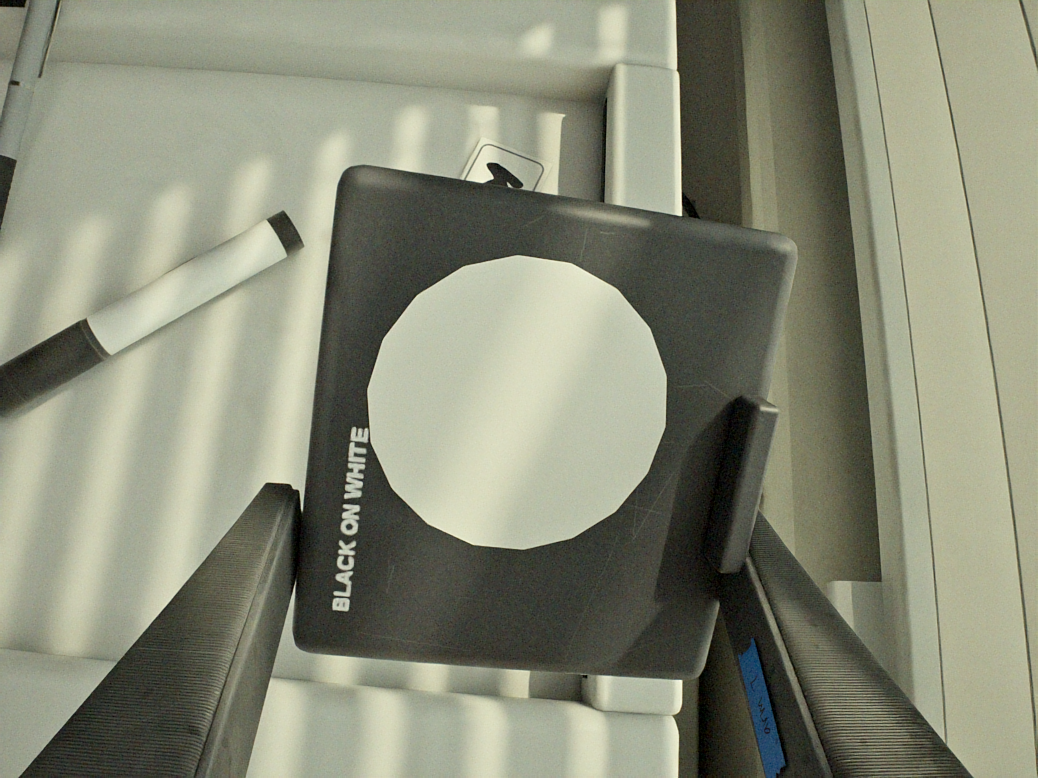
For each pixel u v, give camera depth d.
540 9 0.340
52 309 0.309
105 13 0.327
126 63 0.350
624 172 0.314
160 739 0.075
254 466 0.293
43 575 0.274
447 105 0.353
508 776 0.238
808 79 0.379
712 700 0.467
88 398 0.297
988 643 0.238
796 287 0.339
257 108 0.347
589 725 0.245
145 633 0.086
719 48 0.576
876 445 0.293
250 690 0.088
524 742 0.242
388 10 0.335
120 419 0.296
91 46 0.340
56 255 0.317
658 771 0.241
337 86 0.353
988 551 0.247
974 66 0.264
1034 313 0.230
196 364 0.305
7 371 0.279
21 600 0.271
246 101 0.348
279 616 0.101
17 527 0.279
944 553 0.254
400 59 0.340
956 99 0.264
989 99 0.258
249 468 0.293
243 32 0.331
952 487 0.259
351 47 0.335
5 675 0.237
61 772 0.070
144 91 0.346
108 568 0.277
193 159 0.336
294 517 0.108
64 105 0.341
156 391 0.300
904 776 0.077
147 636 0.085
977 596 0.244
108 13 0.327
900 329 0.299
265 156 0.338
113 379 0.301
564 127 0.353
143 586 0.276
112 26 0.329
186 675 0.081
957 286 0.279
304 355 0.309
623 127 0.321
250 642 0.087
